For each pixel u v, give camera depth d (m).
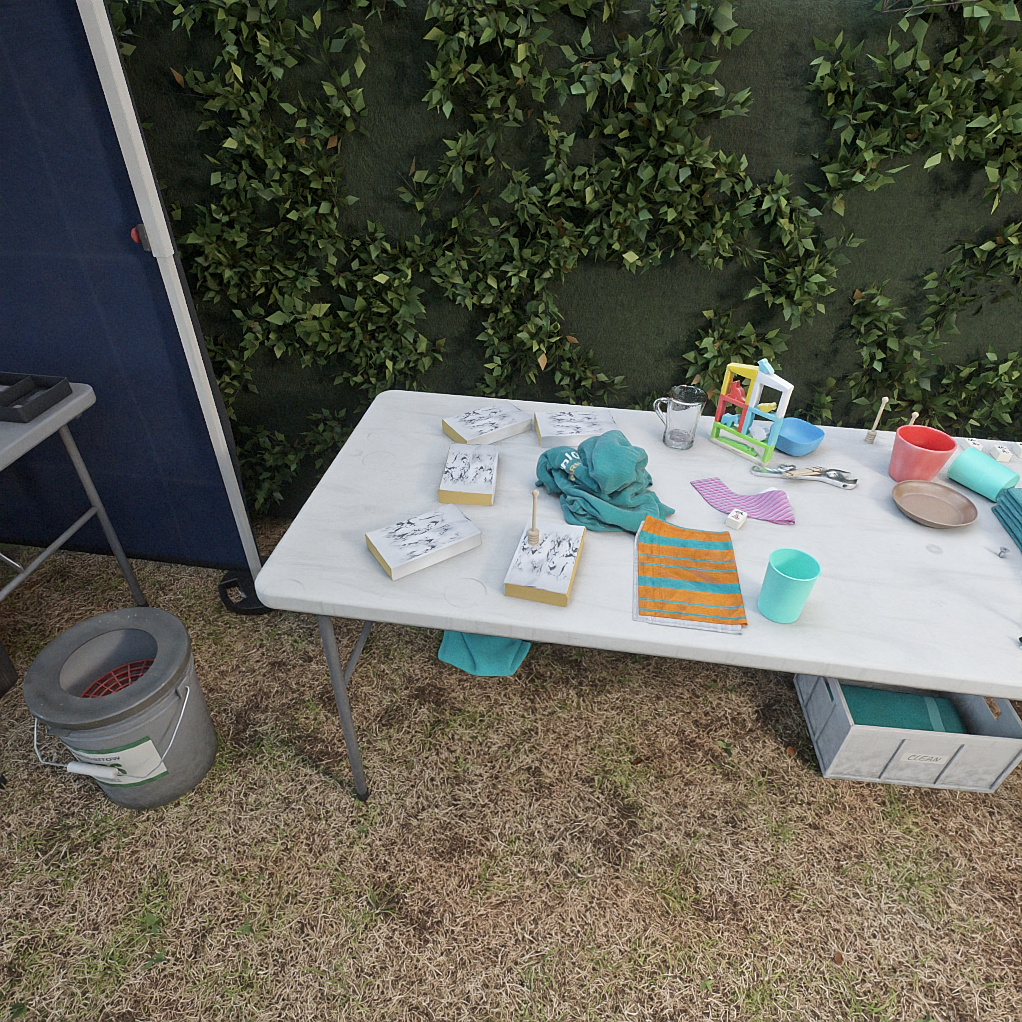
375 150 1.582
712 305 1.684
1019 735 1.496
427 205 1.640
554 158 1.465
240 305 1.878
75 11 1.245
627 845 1.486
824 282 1.501
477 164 1.548
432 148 1.561
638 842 1.490
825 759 1.618
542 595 1.046
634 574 1.113
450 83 1.413
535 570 1.076
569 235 1.543
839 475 1.344
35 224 1.511
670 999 1.253
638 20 1.363
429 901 1.385
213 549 2.073
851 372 1.735
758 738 1.713
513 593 1.061
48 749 1.655
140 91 1.580
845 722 1.514
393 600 1.056
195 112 1.590
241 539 1.980
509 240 1.600
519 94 1.469
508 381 1.856
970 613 1.054
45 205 1.481
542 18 1.377
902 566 1.142
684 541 1.180
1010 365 1.584
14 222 1.516
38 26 1.269
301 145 1.599
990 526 1.237
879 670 0.966
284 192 1.557
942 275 1.562
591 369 1.731
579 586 1.089
